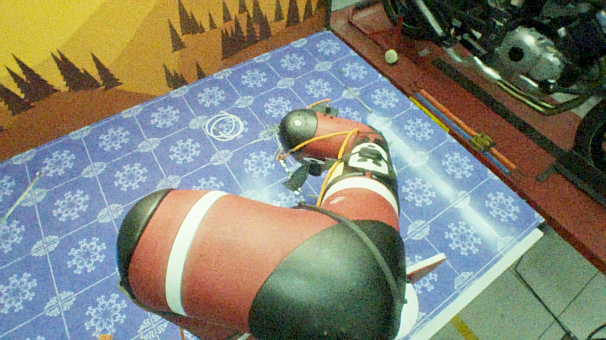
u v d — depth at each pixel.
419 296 0.949
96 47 1.079
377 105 1.362
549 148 1.620
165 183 1.136
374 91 1.407
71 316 0.897
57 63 1.044
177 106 1.335
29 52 0.975
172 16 1.152
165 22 1.153
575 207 1.441
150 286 0.228
